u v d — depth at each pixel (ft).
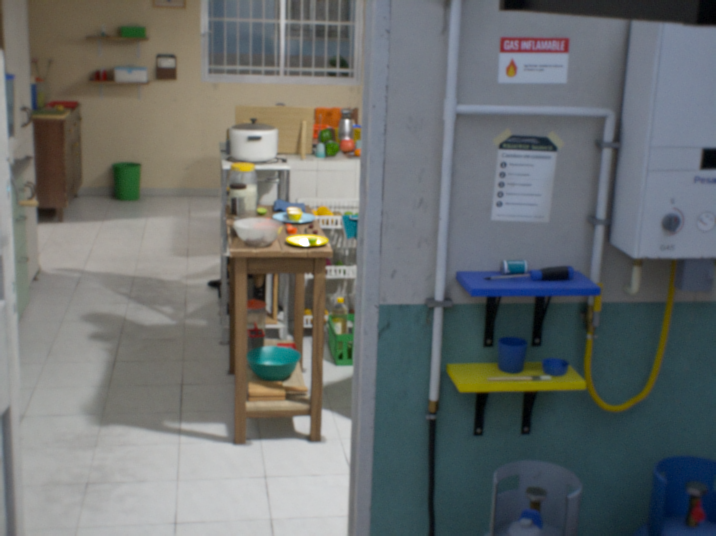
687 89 7.429
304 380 16.436
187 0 29.109
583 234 8.161
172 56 29.348
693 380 8.633
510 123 7.846
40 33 28.765
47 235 25.153
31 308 19.546
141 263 22.952
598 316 8.145
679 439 8.756
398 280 8.032
